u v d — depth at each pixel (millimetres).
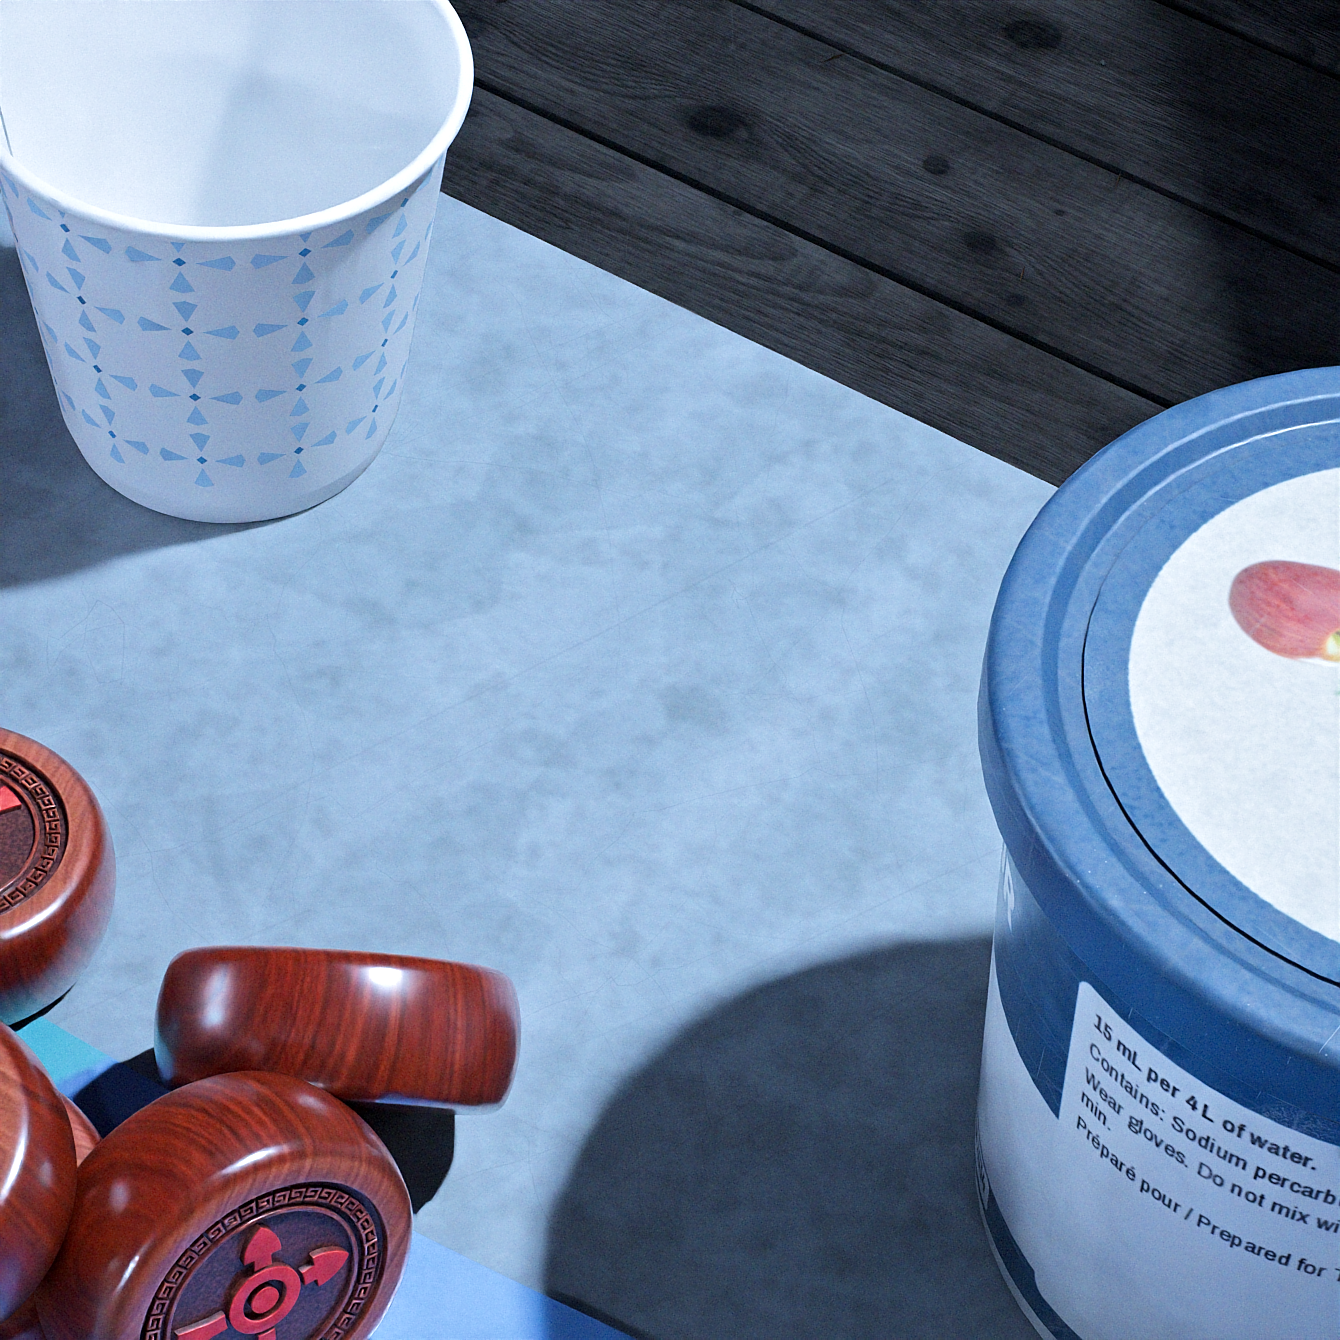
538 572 487
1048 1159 391
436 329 515
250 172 502
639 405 508
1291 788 357
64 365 474
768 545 492
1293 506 382
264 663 474
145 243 442
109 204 498
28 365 506
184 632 476
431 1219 422
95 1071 431
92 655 473
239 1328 388
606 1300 417
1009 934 383
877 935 452
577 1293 417
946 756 471
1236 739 361
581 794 463
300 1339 396
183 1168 377
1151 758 359
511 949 447
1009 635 366
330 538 488
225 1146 378
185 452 475
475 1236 421
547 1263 419
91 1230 378
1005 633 366
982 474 503
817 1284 420
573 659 477
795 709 474
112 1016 437
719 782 466
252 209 506
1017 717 359
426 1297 414
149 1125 382
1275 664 368
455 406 505
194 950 407
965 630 485
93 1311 377
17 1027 435
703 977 446
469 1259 418
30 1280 373
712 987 445
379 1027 396
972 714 475
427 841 457
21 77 472
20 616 477
